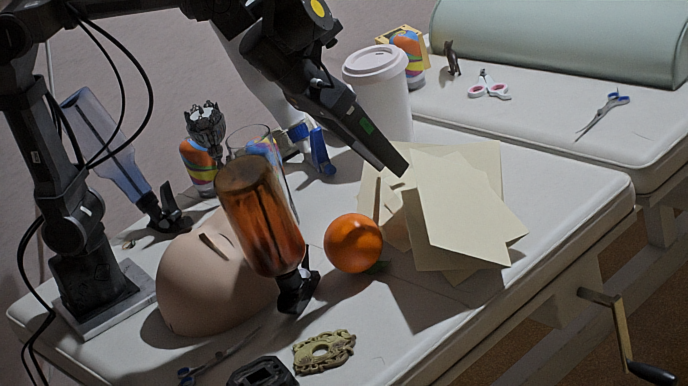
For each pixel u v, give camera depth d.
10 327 1.950
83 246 1.603
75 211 1.604
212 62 2.103
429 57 2.109
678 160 1.675
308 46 1.440
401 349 1.423
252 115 2.183
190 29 2.059
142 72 1.495
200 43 2.079
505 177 1.693
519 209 1.613
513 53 1.980
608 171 1.637
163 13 2.018
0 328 1.938
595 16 1.882
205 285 1.534
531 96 1.880
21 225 1.927
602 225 1.588
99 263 1.638
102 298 1.658
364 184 1.649
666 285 2.447
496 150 1.599
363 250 1.534
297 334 1.507
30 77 1.540
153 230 1.842
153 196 1.820
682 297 2.400
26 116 1.530
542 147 1.762
